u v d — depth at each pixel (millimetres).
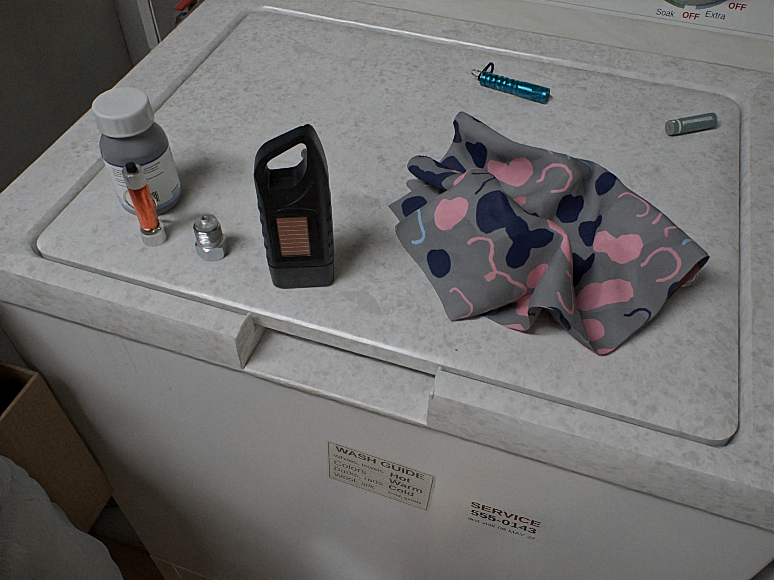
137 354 606
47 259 568
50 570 645
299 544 828
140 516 955
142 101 538
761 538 498
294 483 700
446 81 738
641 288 521
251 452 679
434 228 520
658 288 511
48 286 552
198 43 784
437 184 561
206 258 559
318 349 558
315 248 512
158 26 1220
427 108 705
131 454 791
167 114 694
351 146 663
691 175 641
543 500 561
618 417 483
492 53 777
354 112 699
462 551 687
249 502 781
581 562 619
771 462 454
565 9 789
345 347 530
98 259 565
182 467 769
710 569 554
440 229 516
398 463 595
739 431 479
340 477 654
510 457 529
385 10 839
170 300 538
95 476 793
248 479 732
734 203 619
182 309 532
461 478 579
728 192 627
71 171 637
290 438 629
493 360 503
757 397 486
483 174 508
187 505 858
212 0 850
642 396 485
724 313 535
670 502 503
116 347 610
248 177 632
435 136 675
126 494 904
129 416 713
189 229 587
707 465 453
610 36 786
